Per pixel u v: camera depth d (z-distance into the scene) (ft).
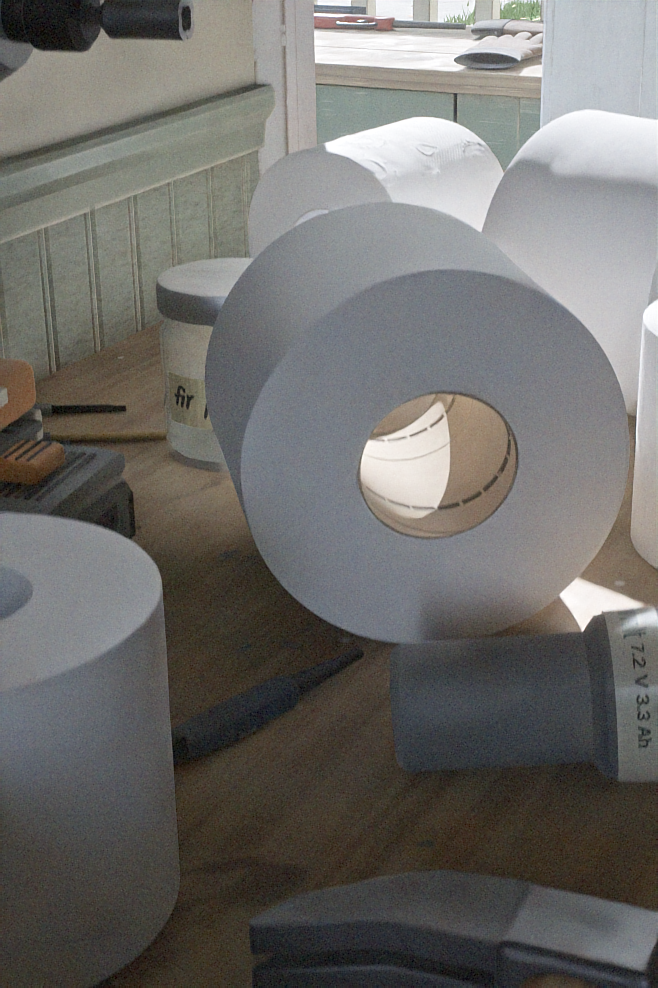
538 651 1.722
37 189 2.991
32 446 2.188
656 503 2.190
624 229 2.479
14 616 1.435
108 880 1.443
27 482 2.147
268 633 2.072
